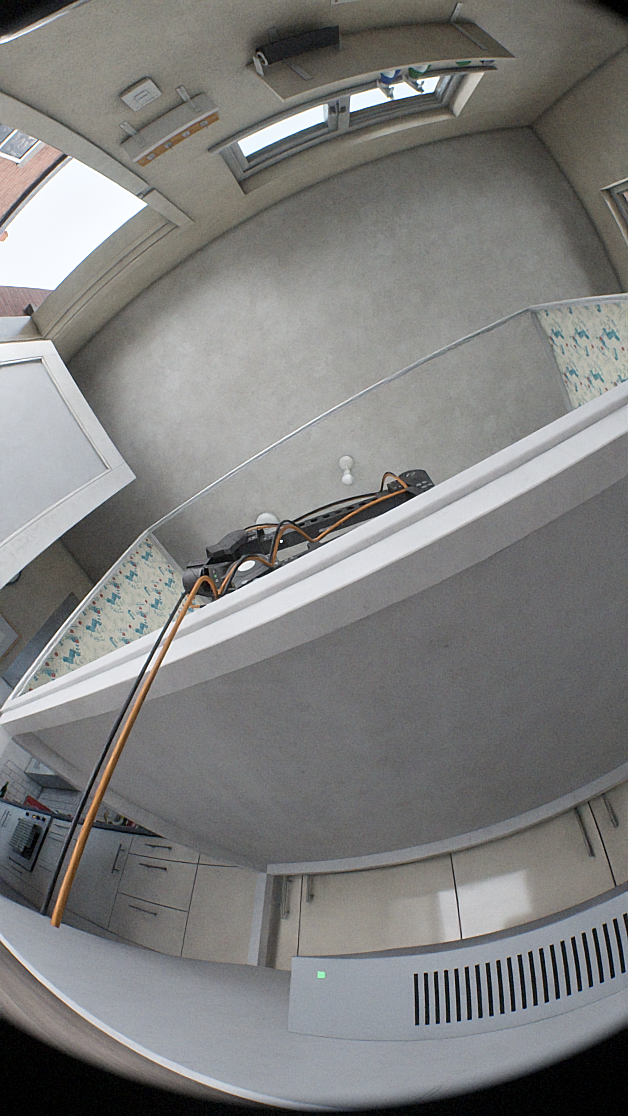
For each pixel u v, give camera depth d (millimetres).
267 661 447
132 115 437
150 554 1542
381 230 1520
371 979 150
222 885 1040
